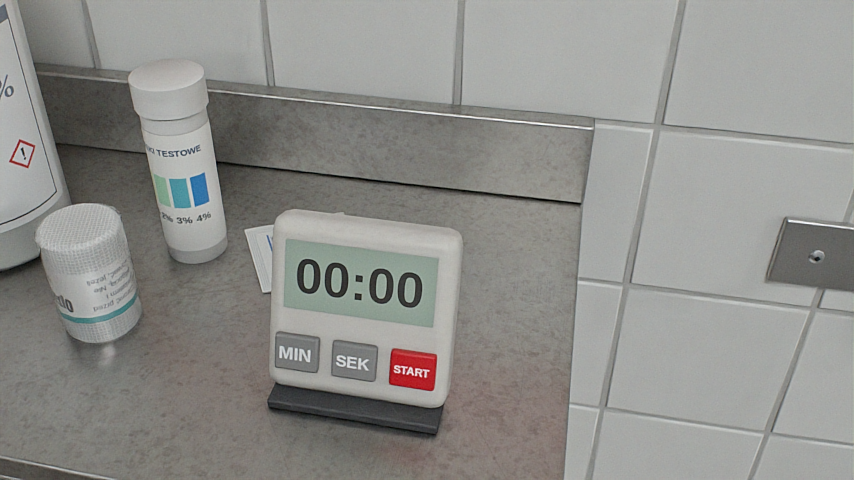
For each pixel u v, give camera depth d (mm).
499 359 339
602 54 395
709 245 443
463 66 413
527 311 363
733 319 467
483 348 344
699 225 438
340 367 306
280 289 305
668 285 463
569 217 421
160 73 347
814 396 487
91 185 444
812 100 387
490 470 295
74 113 463
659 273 460
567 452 557
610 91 405
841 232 417
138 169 457
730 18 373
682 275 458
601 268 466
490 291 374
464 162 429
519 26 395
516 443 304
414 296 295
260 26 424
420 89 425
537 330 353
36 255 388
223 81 443
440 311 296
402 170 440
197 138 356
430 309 295
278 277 304
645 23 383
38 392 324
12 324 355
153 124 347
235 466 296
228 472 294
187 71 348
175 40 438
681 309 471
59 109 463
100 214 334
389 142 432
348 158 443
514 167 425
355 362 304
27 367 335
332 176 452
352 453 301
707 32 379
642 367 501
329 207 428
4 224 370
